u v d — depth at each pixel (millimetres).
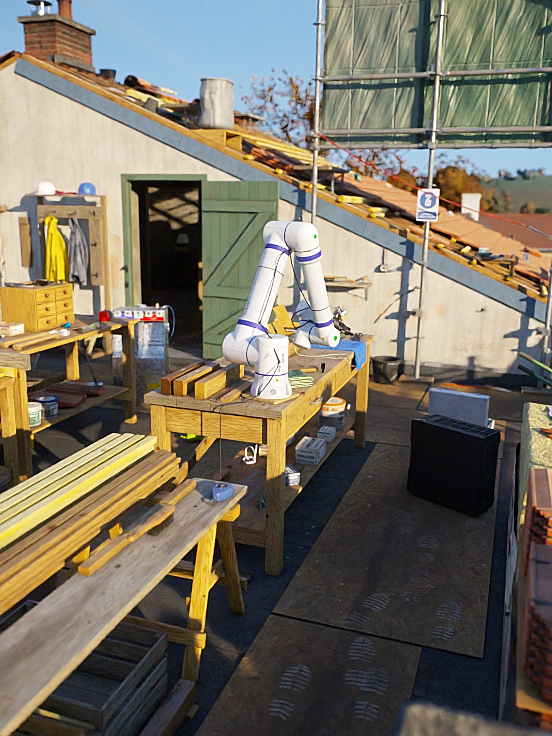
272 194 7124
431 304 7019
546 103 6266
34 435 5273
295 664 2688
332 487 4408
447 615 3031
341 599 3138
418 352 7017
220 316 7721
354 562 3466
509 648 2103
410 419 5818
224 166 7397
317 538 3729
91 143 7884
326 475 4595
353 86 6791
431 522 3921
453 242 8124
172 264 14235
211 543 2612
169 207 14494
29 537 2167
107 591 2011
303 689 2550
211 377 3357
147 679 2357
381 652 2771
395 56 6621
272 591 3209
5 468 3963
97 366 7471
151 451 2993
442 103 6552
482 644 2834
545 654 1657
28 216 8380
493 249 8718
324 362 4084
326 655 2746
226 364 3985
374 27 6631
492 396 6580
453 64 6467
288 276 7456
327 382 3907
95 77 9163
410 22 6508
